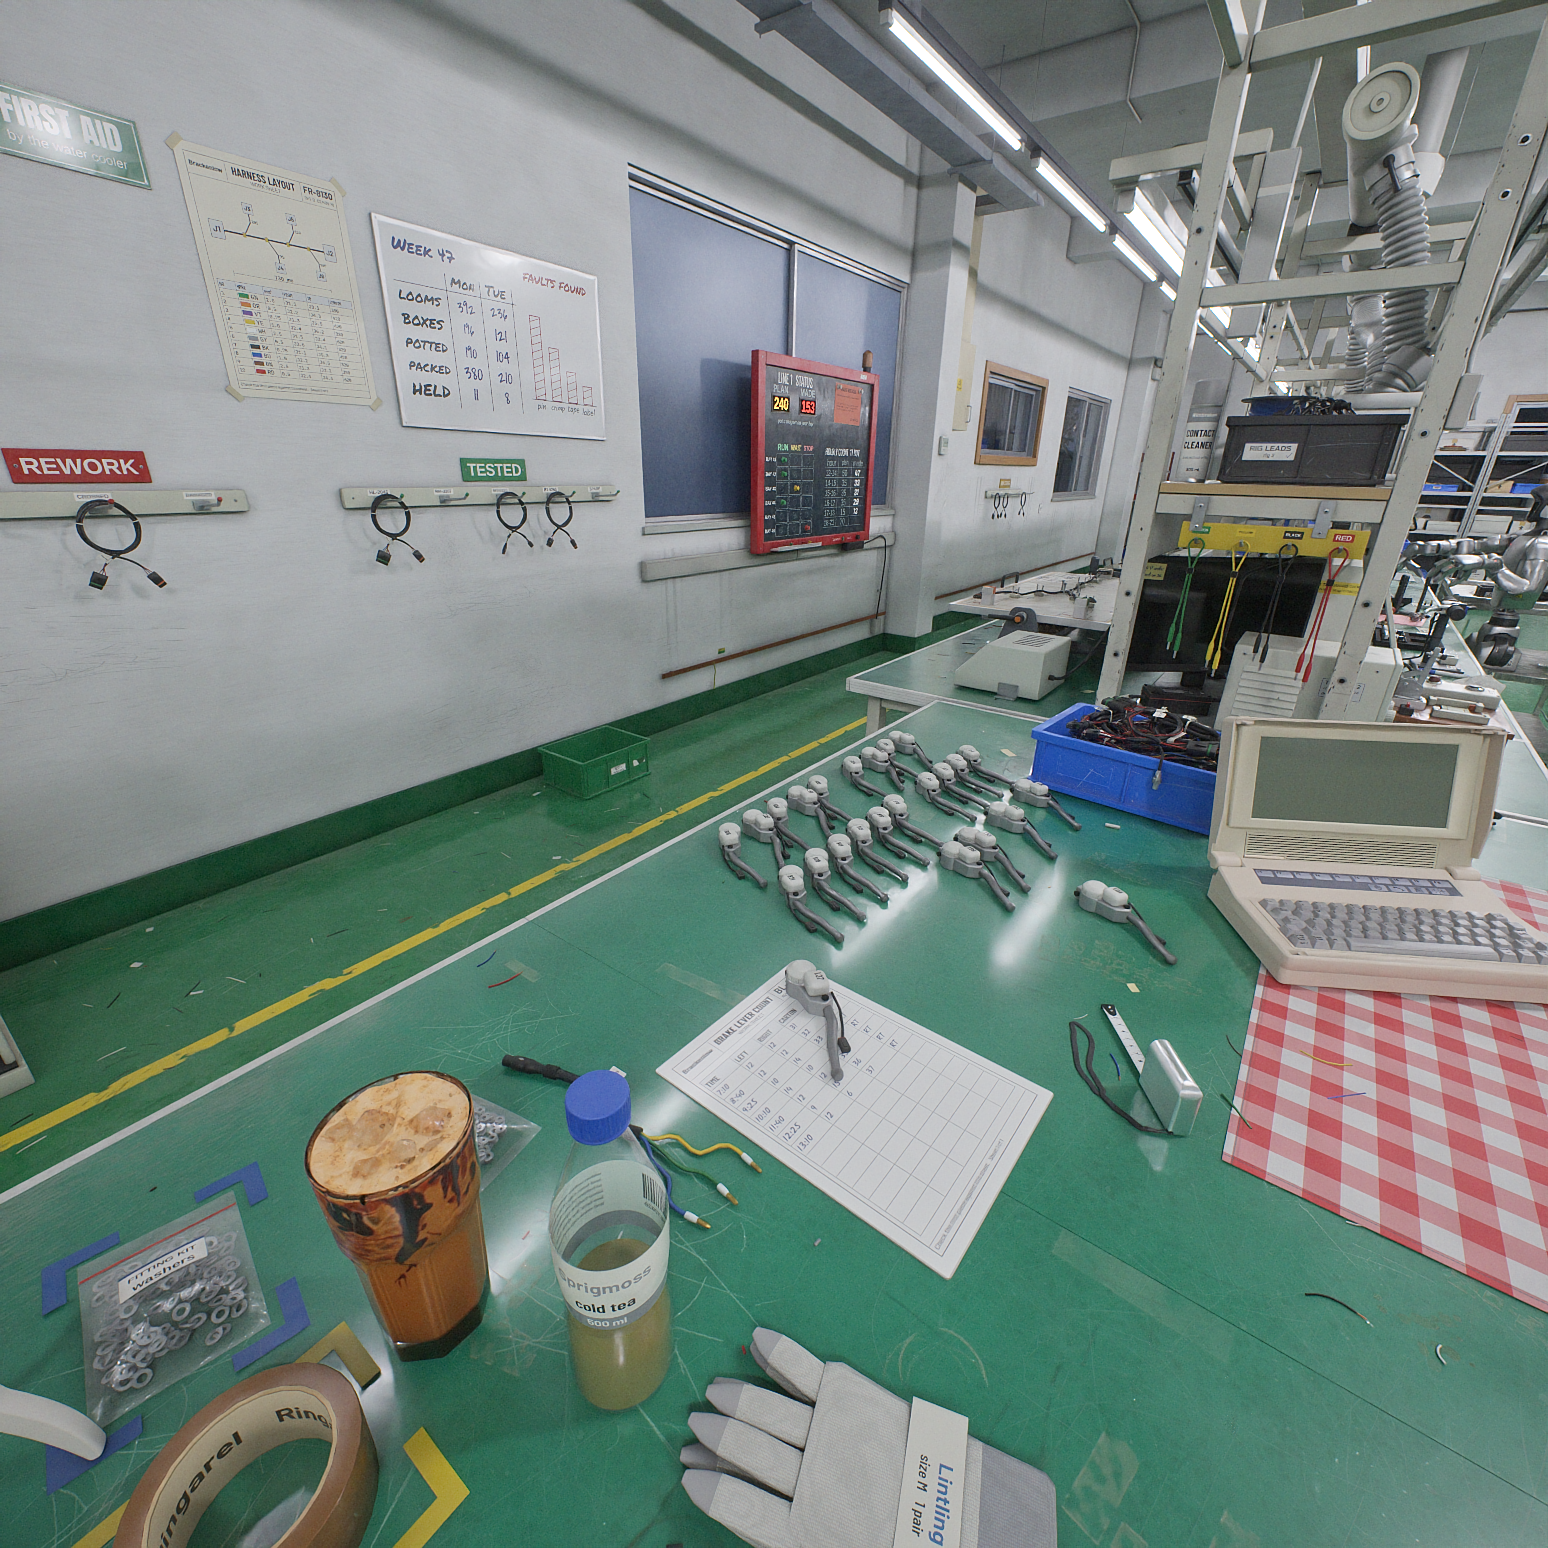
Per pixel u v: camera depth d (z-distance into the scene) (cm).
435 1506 39.7
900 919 92.2
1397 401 142.9
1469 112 457.5
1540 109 102.3
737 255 362.8
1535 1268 52.7
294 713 244.8
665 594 369.5
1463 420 115.6
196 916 226.5
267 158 204.1
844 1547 37.2
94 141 177.2
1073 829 116.3
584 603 330.2
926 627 566.1
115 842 214.7
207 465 210.2
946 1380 45.7
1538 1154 61.7
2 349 173.9
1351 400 146.7
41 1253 51.8
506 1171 58.5
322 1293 49.7
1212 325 150.5
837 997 78.2
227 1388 44.6
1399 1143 62.4
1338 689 135.9
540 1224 54.5
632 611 354.5
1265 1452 42.6
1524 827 120.0
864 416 456.5
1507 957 79.0
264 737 239.4
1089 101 395.8
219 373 207.3
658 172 305.8
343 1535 36.9
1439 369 115.7
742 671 436.5
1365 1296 50.8
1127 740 121.3
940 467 518.7
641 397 337.2
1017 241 587.2
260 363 214.0
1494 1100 66.9
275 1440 41.8
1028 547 787.8
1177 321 133.5
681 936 88.0
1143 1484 41.2
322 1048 70.3
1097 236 655.3
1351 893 91.1
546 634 317.9
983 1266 52.3
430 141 235.3
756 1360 45.9
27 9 164.5
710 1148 60.3
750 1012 75.8
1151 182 174.1
